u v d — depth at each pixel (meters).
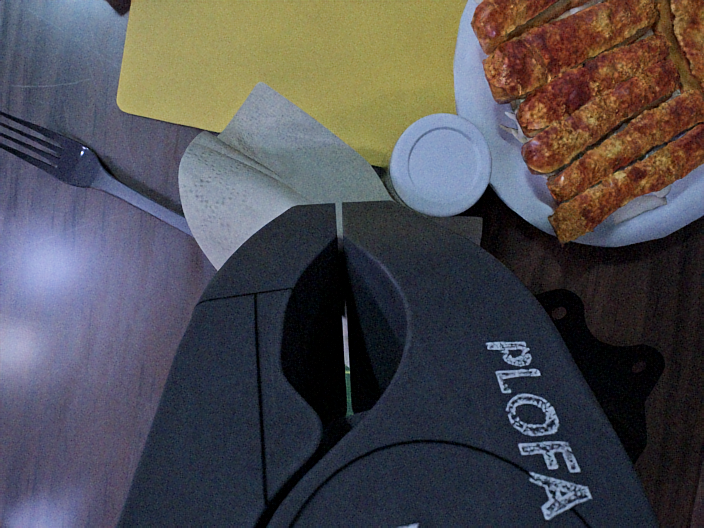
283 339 0.075
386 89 0.309
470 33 0.290
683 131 0.325
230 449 0.058
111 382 0.314
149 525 0.052
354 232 0.105
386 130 0.311
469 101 0.295
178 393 0.065
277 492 0.054
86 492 0.320
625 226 0.315
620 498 0.052
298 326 0.090
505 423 0.060
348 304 0.117
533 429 0.059
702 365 0.351
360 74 0.306
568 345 0.335
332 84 0.305
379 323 0.101
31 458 0.315
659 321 0.344
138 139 0.301
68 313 0.308
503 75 0.258
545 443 0.057
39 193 0.299
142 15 0.292
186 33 0.295
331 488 0.054
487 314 0.076
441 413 0.061
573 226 0.277
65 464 0.317
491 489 0.053
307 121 0.305
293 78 0.303
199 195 0.149
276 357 0.070
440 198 0.255
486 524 0.050
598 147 0.284
